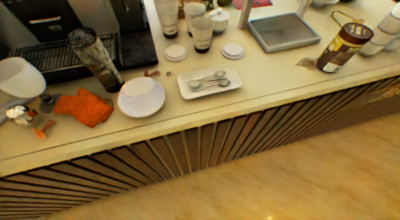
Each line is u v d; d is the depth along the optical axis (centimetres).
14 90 39.7
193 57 62.2
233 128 64.0
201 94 51.8
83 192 82.3
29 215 90.7
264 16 76.0
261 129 77.7
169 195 119.6
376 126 147.4
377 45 58.2
